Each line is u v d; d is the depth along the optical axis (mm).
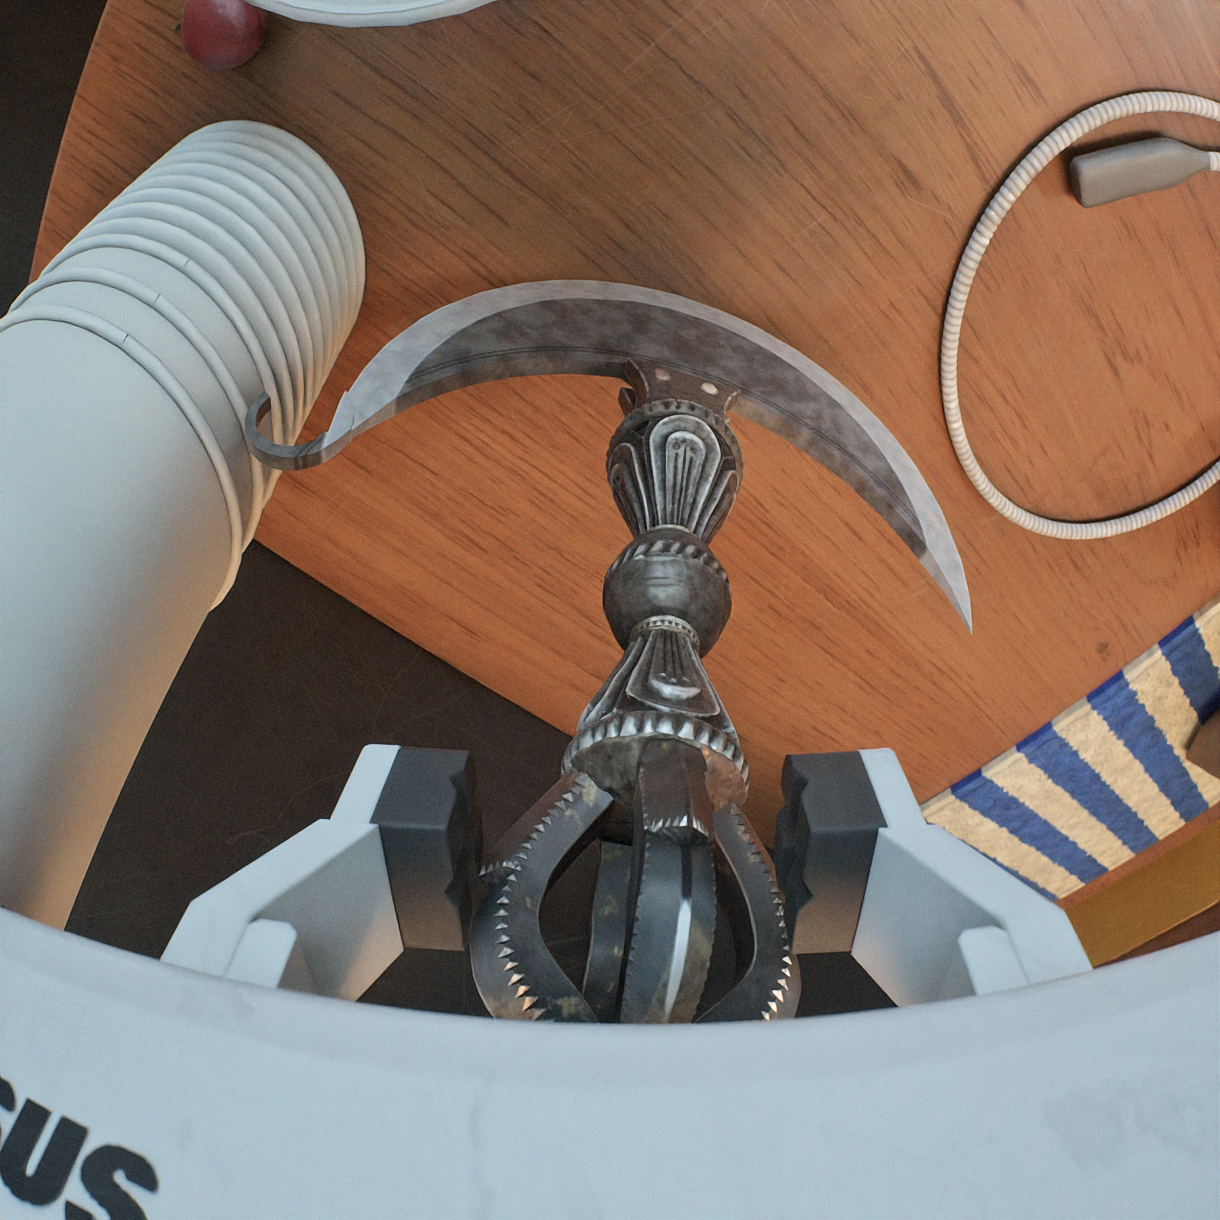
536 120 170
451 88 164
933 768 352
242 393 140
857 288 196
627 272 198
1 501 89
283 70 157
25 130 251
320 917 77
